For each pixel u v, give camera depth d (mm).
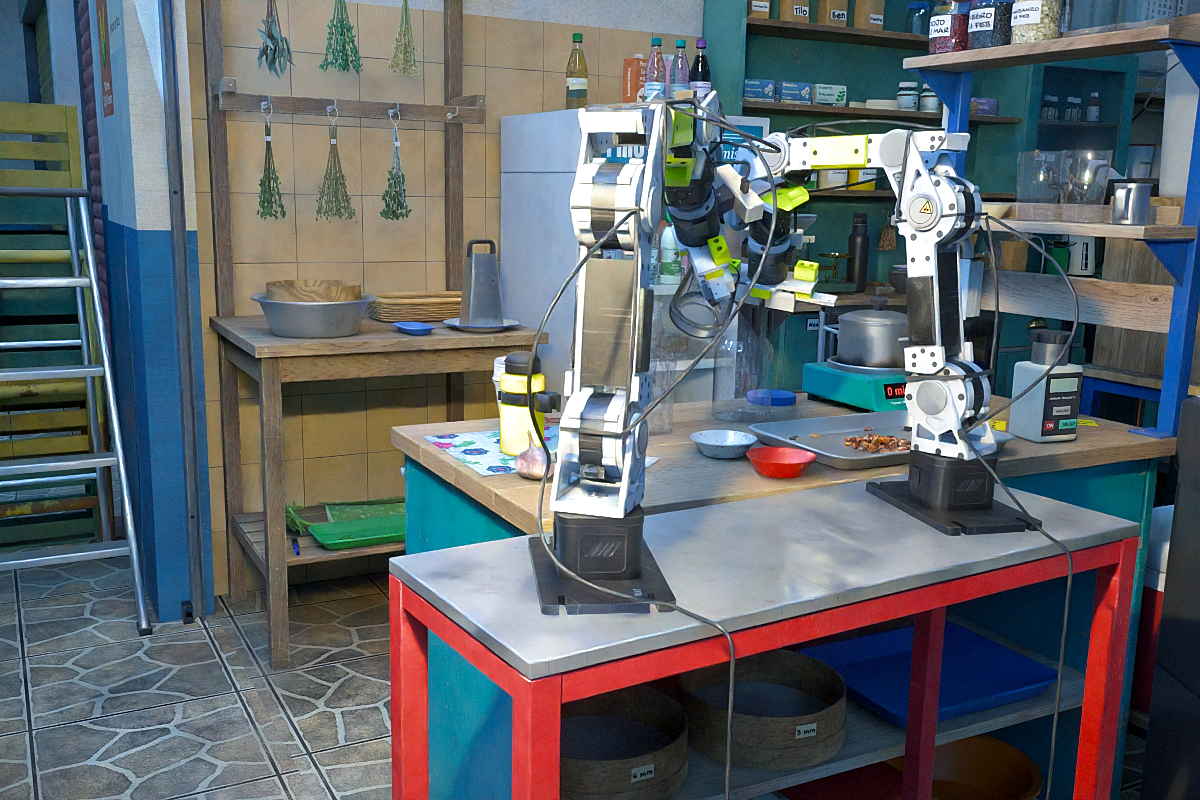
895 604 1188
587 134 1129
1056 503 1483
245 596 3423
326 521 3291
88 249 3157
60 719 2659
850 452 1751
